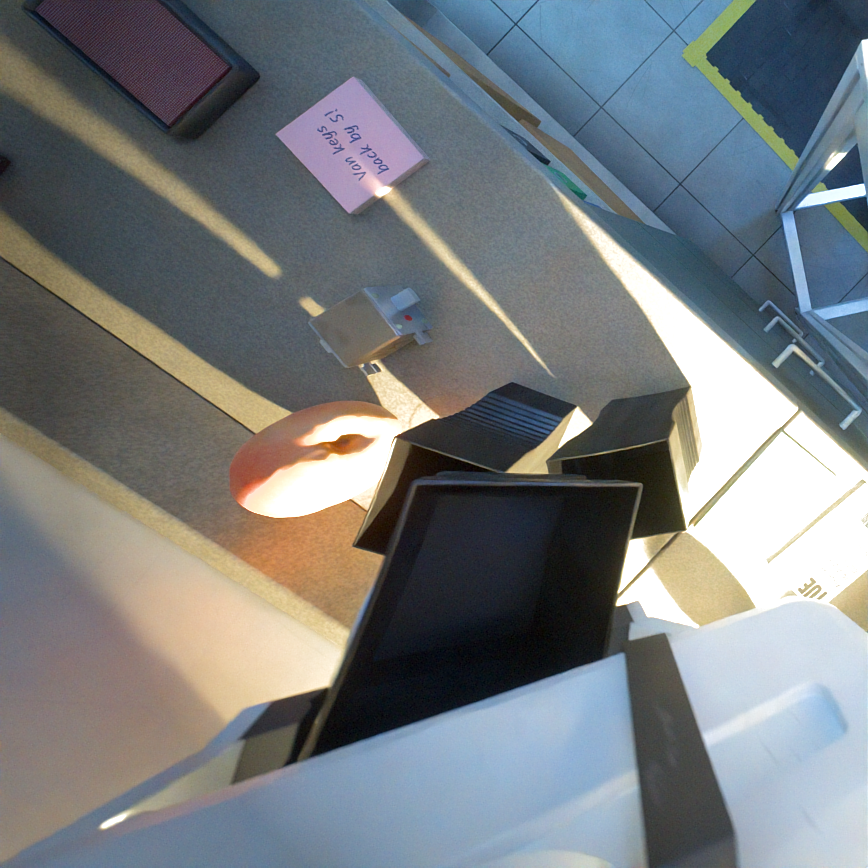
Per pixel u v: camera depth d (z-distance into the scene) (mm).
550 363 321
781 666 93
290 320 299
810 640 103
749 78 1153
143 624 217
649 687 81
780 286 1238
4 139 268
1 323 252
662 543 348
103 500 239
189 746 201
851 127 386
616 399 328
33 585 203
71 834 63
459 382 316
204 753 79
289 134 278
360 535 221
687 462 293
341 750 71
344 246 296
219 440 286
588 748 71
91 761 181
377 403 312
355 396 309
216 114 275
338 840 56
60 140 271
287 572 261
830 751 71
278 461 240
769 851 55
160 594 228
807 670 92
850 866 54
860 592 373
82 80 269
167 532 242
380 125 283
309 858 54
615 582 125
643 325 324
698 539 351
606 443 239
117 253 283
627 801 64
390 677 139
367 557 298
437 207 299
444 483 105
